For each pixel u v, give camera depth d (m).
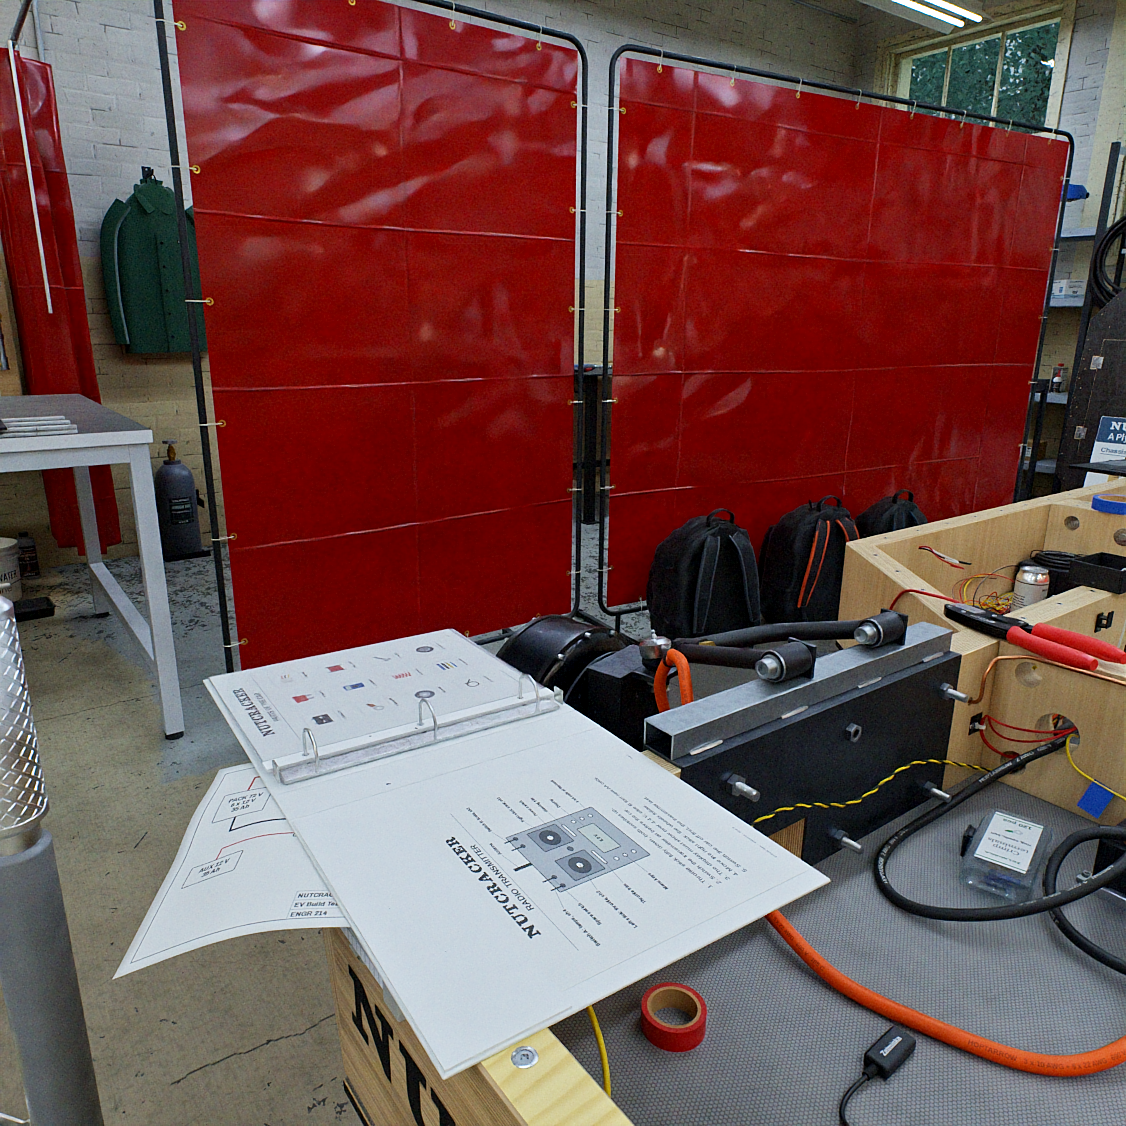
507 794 0.681
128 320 3.856
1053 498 1.894
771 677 0.826
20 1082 1.296
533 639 1.109
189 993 1.470
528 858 0.600
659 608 2.996
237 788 0.705
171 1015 1.423
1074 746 1.022
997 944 0.786
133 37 3.705
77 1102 0.813
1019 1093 0.634
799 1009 0.710
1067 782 0.999
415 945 0.513
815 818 0.870
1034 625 1.032
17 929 0.744
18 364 3.728
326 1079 1.306
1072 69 5.269
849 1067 0.655
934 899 0.847
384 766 0.724
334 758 0.727
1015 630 1.011
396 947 0.512
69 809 2.018
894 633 0.918
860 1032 0.687
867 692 0.875
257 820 0.654
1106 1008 0.713
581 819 0.648
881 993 0.727
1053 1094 0.633
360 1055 0.605
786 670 0.815
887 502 3.412
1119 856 0.834
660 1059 0.660
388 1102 0.569
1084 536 1.800
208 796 0.705
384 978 0.490
